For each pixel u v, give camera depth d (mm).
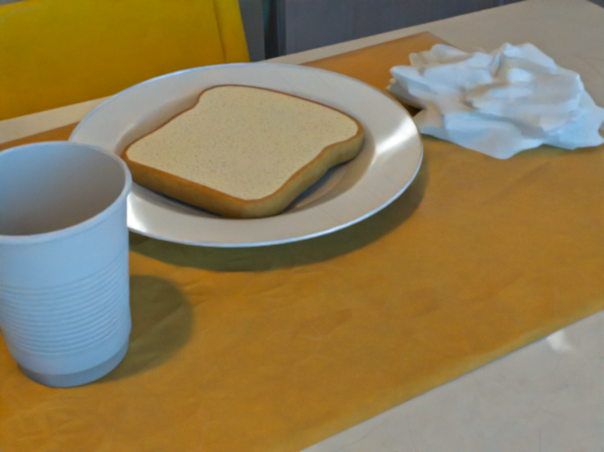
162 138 510
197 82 579
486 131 536
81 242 339
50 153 384
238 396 379
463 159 532
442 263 451
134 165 487
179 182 474
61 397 380
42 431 365
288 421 368
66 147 383
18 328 363
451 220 481
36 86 845
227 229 448
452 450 355
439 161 530
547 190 504
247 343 405
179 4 870
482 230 474
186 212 469
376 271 447
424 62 564
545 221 480
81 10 839
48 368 375
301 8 1668
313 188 498
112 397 380
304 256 457
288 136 511
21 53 827
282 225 450
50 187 392
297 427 365
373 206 460
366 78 620
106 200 388
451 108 538
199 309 425
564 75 520
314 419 369
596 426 364
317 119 527
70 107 591
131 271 449
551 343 404
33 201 392
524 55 555
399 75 551
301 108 539
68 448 357
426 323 415
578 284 437
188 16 877
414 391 380
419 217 484
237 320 418
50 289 347
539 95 526
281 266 450
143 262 454
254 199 458
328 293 433
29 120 577
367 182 483
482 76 539
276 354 399
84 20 844
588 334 409
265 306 425
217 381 387
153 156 494
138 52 875
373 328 413
